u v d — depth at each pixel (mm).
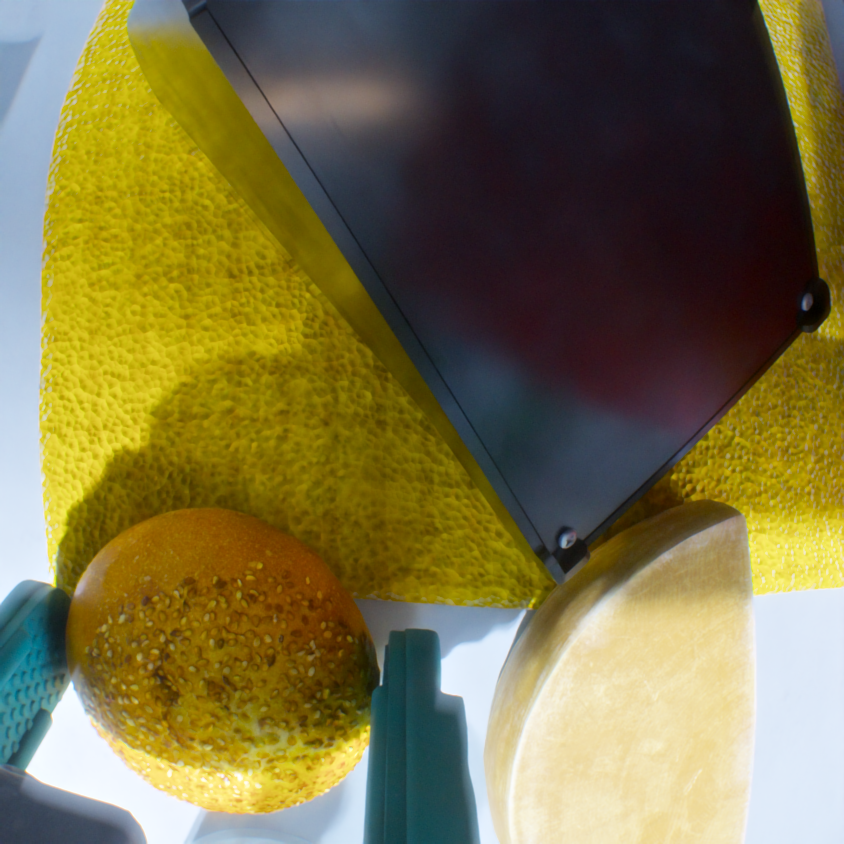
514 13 83
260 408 158
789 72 181
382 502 161
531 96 90
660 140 105
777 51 180
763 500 176
